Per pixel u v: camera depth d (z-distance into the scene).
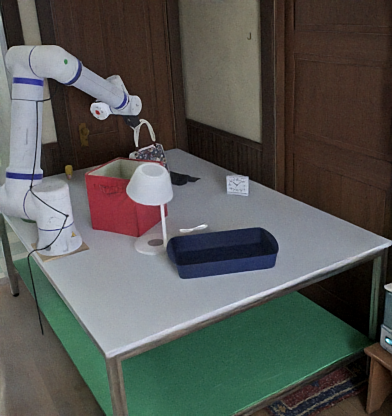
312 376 2.281
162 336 1.795
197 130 3.758
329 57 2.585
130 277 2.124
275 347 2.447
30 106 2.316
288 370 2.297
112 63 3.494
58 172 3.515
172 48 3.651
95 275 2.156
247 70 3.085
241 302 1.925
